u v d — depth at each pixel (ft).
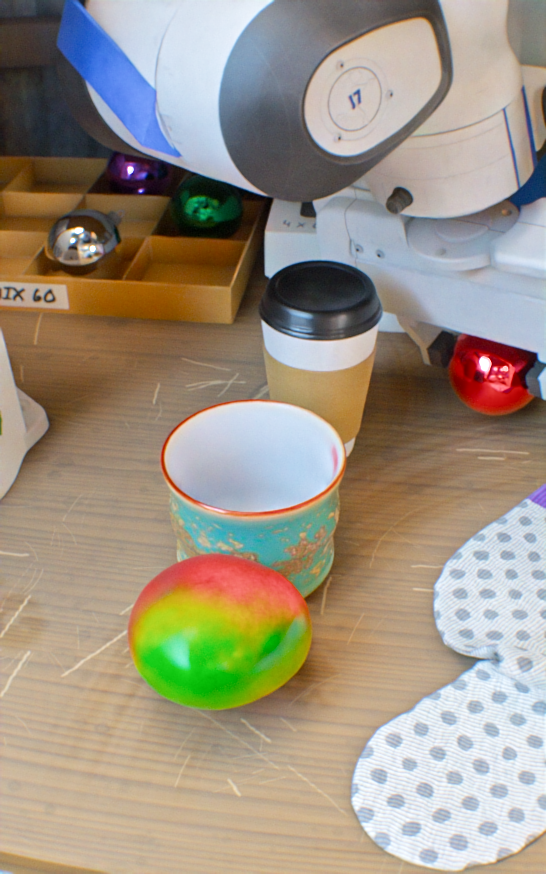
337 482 1.410
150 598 1.249
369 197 1.730
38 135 3.249
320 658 1.433
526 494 1.735
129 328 2.216
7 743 1.300
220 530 1.390
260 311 1.648
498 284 1.622
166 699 1.370
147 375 2.056
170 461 1.471
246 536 1.387
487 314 1.683
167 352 2.130
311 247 2.083
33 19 2.902
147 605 1.239
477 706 1.337
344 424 1.727
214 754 1.293
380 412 1.943
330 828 1.196
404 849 1.156
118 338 2.180
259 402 1.572
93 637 1.465
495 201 1.458
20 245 2.477
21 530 1.662
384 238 1.714
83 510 1.706
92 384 2.030
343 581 1.563
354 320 1.586
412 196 1.467
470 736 1.296
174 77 1.178
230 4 1.116
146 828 1.196
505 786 1.228
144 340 2.172
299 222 2.111
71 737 1.312
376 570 1.583
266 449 1.606
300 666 1.315
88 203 2.659
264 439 1.593
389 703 1.362
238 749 1.300
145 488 1.755
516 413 1.939
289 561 1.430
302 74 1.090
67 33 1.361
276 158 1.157
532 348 1.671
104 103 1.356
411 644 1.453
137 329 2.212
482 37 1.285
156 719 1.341
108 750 1.296
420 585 1.554
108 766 1.274
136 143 1.390
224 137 1.145
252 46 1.085
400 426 1.905
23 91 3.136
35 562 1.598
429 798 1.217
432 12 1.155
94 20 1.301
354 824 1.201
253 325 2.222
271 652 1.221
